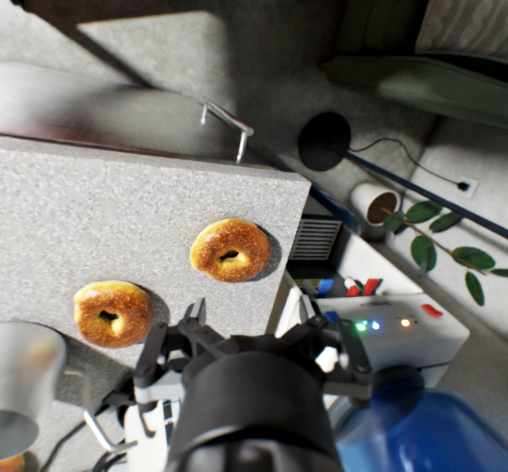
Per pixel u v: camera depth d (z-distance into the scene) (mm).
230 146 502
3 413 384
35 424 367
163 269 404
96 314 382
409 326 527
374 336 485
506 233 706
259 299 486
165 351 223
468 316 1322
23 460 490
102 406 497
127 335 401
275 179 390
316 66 1221
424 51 801
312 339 210
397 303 582
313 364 181
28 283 357
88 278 377
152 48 1028
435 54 892
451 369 1016
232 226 379
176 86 1105
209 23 1042
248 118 1240
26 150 297
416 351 521
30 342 363
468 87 771
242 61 1131
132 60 1027
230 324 494
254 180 381
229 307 475
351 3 991
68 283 372
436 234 1523
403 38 839
